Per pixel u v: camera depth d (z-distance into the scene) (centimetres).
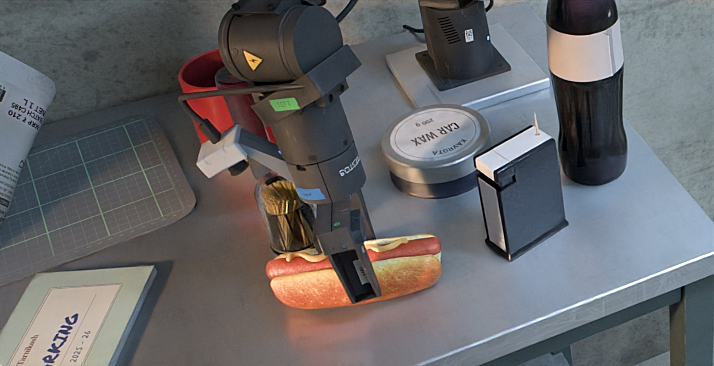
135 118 105.3
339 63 71.0
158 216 92.8
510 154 82.5
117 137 102.7
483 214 86.8
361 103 107.3
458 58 105.7
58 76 104.4
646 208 92.9
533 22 120.3
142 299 84.1
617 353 183.1
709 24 143.9
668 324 185.2
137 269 86.3
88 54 104.5
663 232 90.2
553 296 84.2
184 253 89.1
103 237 90.6
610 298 85.0
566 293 84.4
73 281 85.2
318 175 74.5
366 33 118.5
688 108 152.5
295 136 72.4
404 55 112.4
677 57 144.9
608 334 178.2
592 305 84.4
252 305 83.9
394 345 80.2
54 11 100.3
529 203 85.6
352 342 80.5
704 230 90.4
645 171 97.2
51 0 99.5
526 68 109.8
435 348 79.8
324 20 70.2
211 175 73.1
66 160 99.8
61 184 96.7
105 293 84.0
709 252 88.1
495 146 83.4
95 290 84.4
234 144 72.3
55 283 85.1
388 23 119.1
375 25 118.4
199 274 87.0
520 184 83.5
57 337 80.2
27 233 91.2
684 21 141.3
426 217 92.4
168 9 105.6
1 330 82.2
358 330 81.5
